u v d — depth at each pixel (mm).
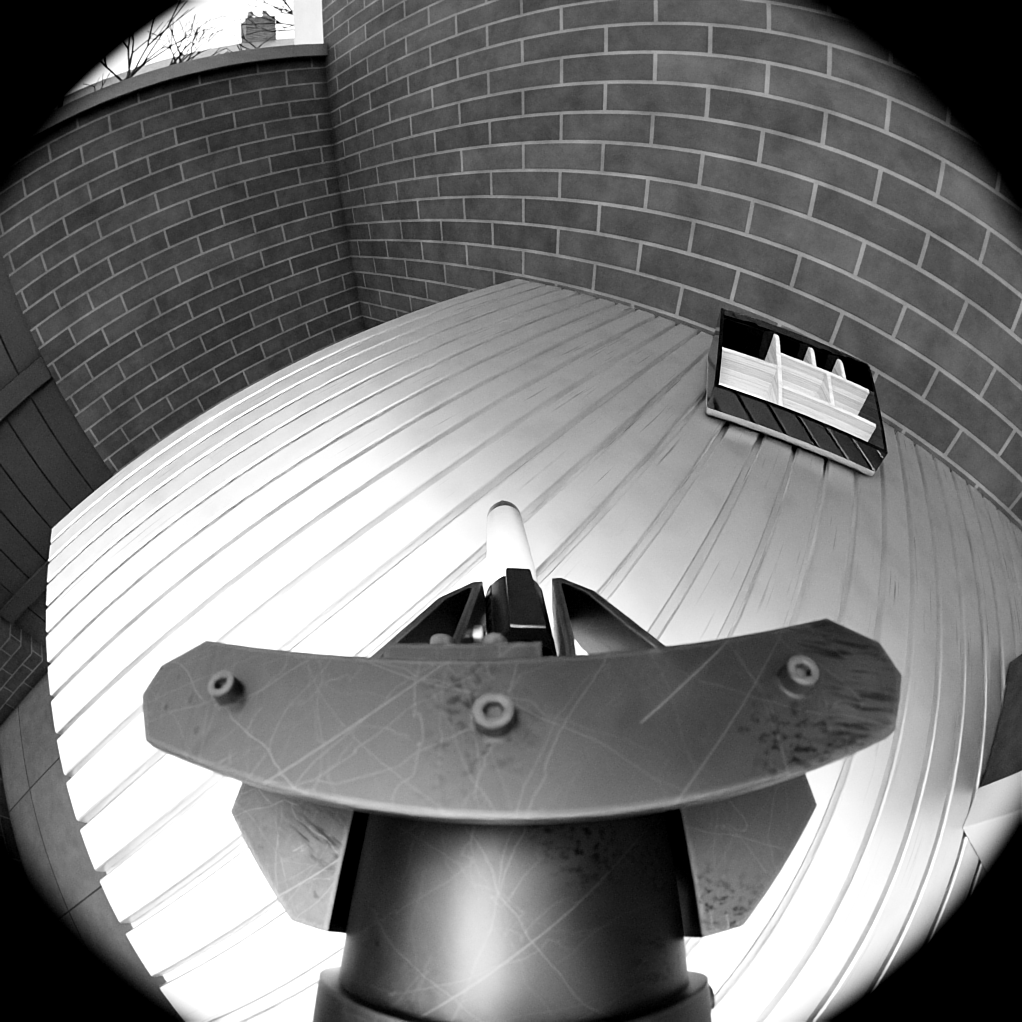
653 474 373
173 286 918
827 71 195
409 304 1355
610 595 284
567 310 702
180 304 976
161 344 993
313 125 901
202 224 867
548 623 101
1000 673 164
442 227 1013
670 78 388
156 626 255
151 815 148
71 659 216
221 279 1050
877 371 490
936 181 195
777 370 423
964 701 165
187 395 1177
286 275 1245
